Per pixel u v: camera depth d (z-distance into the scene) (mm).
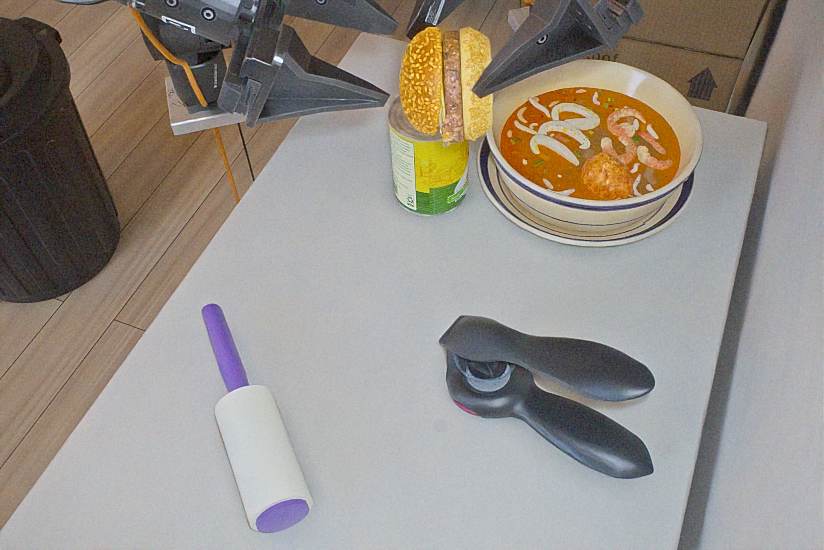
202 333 722
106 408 679
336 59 2470
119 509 625
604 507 611
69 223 1815
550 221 747
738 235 767
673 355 690
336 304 736
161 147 2259
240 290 750
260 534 608
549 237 735
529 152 768
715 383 784
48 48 1719
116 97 2399
